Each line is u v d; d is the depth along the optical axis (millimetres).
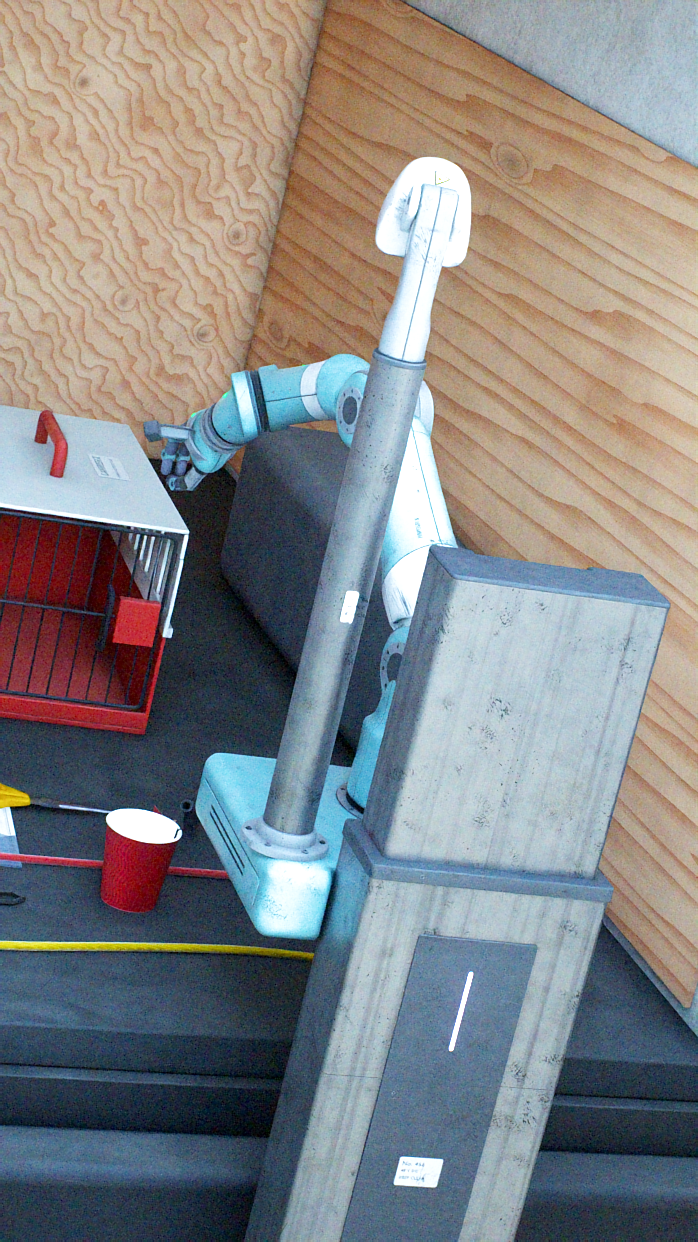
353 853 2890
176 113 5013
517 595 2785
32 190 4986
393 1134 2944
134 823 3453
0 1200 3019
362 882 2856
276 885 2912
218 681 4218
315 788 2932
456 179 2814
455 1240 3010
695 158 3692
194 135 5037
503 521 4101
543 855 2894
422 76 4566
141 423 5197
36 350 5090
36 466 3982
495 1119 2973
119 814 3438
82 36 4917
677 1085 3380
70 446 4111
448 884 2858
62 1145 3075
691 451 3601
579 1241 3265
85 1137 3102
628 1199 3269
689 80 3731
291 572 4314
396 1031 2902
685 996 3469
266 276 5155
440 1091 2941
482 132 4319
